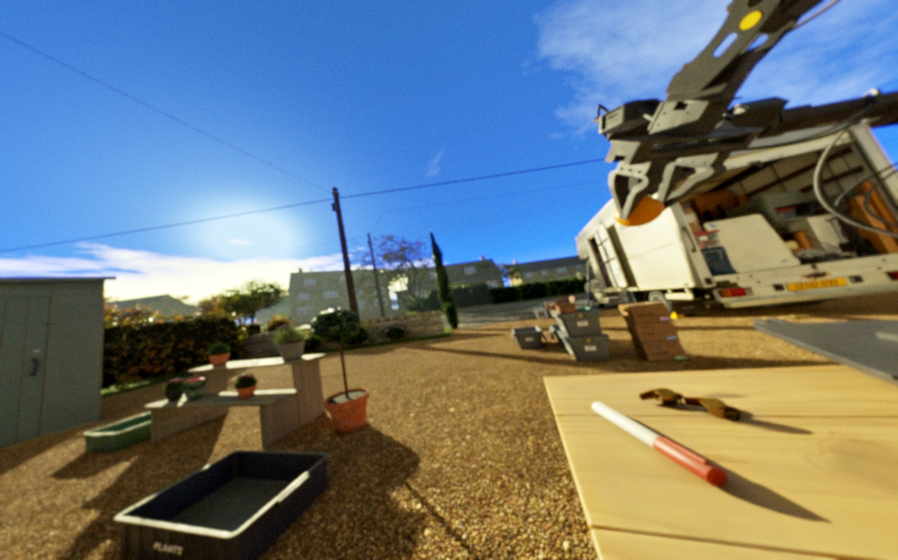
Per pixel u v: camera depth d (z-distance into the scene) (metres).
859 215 2.983
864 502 0.158
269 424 1.576
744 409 0.280
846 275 2.853
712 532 0.152
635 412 0.304
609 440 0.256
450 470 1.091
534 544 0.719
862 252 3.076
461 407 1.754
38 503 1.253
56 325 2.529
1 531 1.078
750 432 0.239
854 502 0.159
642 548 0.148
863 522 0.147
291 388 2.918
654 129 0.260
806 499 0.165
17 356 2.294
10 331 2.295
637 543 0.152
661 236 3.807
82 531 1.013
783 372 0.361
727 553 0.140
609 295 7.214
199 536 0.773
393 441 1.410
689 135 0.235
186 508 1.047
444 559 0.714
